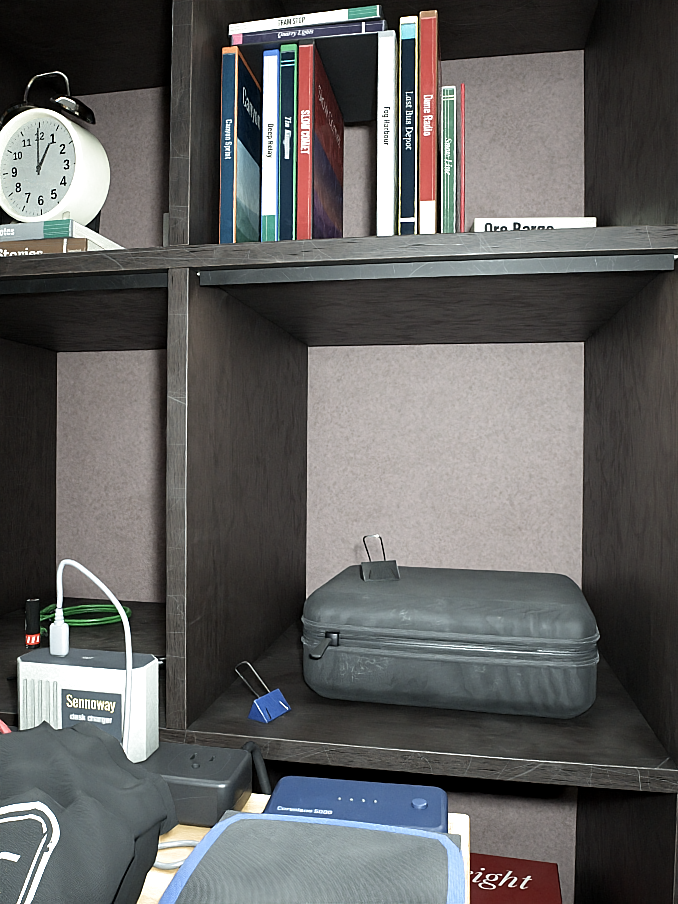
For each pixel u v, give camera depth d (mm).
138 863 304
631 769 442
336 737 487
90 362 973
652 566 508
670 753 453
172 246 496
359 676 542
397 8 739
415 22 523
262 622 685
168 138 950
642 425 542
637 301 559
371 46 536
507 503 871
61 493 982
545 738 487
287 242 481
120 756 338
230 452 587
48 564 918
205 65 519
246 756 425
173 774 399
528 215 864
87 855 272
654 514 504
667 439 473
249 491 640
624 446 603
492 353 873
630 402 582
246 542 633
